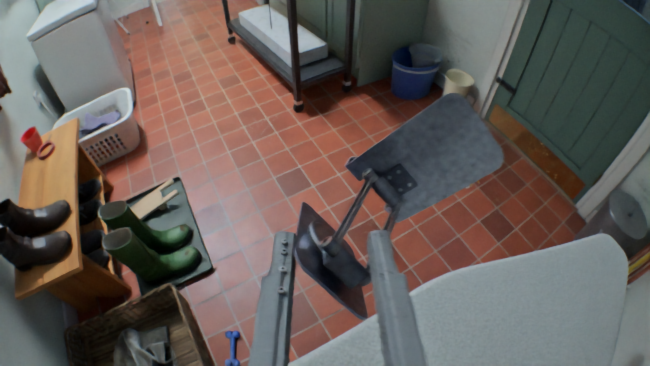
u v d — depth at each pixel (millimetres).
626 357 569
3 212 806
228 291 1293
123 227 1148
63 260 865
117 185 1637
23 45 1366
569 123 1410
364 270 176
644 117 983
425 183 213
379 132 1879
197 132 1887
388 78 2223
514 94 1659
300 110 1974
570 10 1126
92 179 1418
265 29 2056
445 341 381
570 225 1467
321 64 1939
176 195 1593
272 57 2000
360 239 1451
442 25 1907
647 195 1072
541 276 429
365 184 216
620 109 1102
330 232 223
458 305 410
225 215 1527
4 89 1028
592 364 331
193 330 1094
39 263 829
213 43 2593
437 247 1420
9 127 1100
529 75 1523
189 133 1884
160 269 1248
